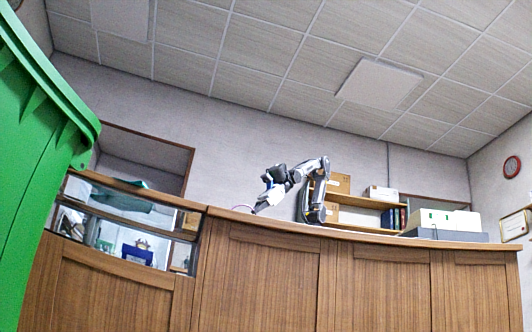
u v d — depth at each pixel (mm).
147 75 3482
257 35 3054
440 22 2908
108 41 3087
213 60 3301
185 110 3527
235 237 1095
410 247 1320
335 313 1061
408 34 3020
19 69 476
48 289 701
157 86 3534
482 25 2913
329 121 4028
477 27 2932
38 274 710
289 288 1065
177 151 3344
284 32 3027
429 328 1139
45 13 2736
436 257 1335
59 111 583
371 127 4110
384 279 1208
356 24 2949
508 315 1277
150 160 3559
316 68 3367
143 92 3423
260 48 3175
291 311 1017
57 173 562
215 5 2795
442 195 4201
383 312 1125
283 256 1126
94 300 766
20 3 2173
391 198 3641
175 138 3311
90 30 2965
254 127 3757
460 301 1252
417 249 1328
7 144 441
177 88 3626
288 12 2859
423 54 3198
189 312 882
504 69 3320
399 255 1285
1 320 315
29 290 661
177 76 3487
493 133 4197
